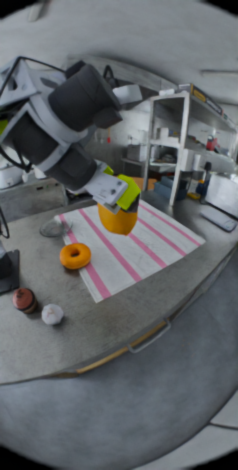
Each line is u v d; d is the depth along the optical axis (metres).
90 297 0.348
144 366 0.780
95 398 0.551
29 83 0.058
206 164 0.683
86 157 0.158
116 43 0.597
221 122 0.732
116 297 0.354
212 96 1.547
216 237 0.589
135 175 2.823
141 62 0.989
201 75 0.940
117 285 0.383
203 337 0.933
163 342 0.938
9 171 1.187
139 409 0.485
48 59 0.710
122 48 0.693
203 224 0.675
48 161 0.128
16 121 0.080
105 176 0.160
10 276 0.354
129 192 0.150
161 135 0.760
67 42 0.479
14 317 0.265
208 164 0.675
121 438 0.259
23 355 0.196
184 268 0.440
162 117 2.298
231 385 0.493
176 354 0.843
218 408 0.350
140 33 0.413
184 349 0.870
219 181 0.790
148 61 0.944
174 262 0.462
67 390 0.571
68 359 0.215
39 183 1.394
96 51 0.735
